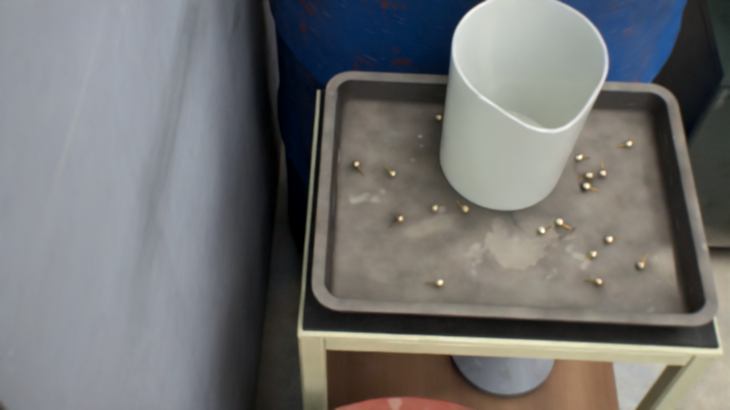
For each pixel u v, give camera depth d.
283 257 1.704
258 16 1.367
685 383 0.926
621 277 0.896
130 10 0.638
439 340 0.864
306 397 0.990
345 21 1.070
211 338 1.050
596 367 1.215
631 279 0.895
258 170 1.445
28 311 0.467
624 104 1.003
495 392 1.177
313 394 0.982
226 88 1.083
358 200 0.935
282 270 1.688
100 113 0.576
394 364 1.207
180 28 0.807
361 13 1.041
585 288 0.888
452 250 0.906
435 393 1.187
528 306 0.875
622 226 0.929
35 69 0.463
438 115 0.991
